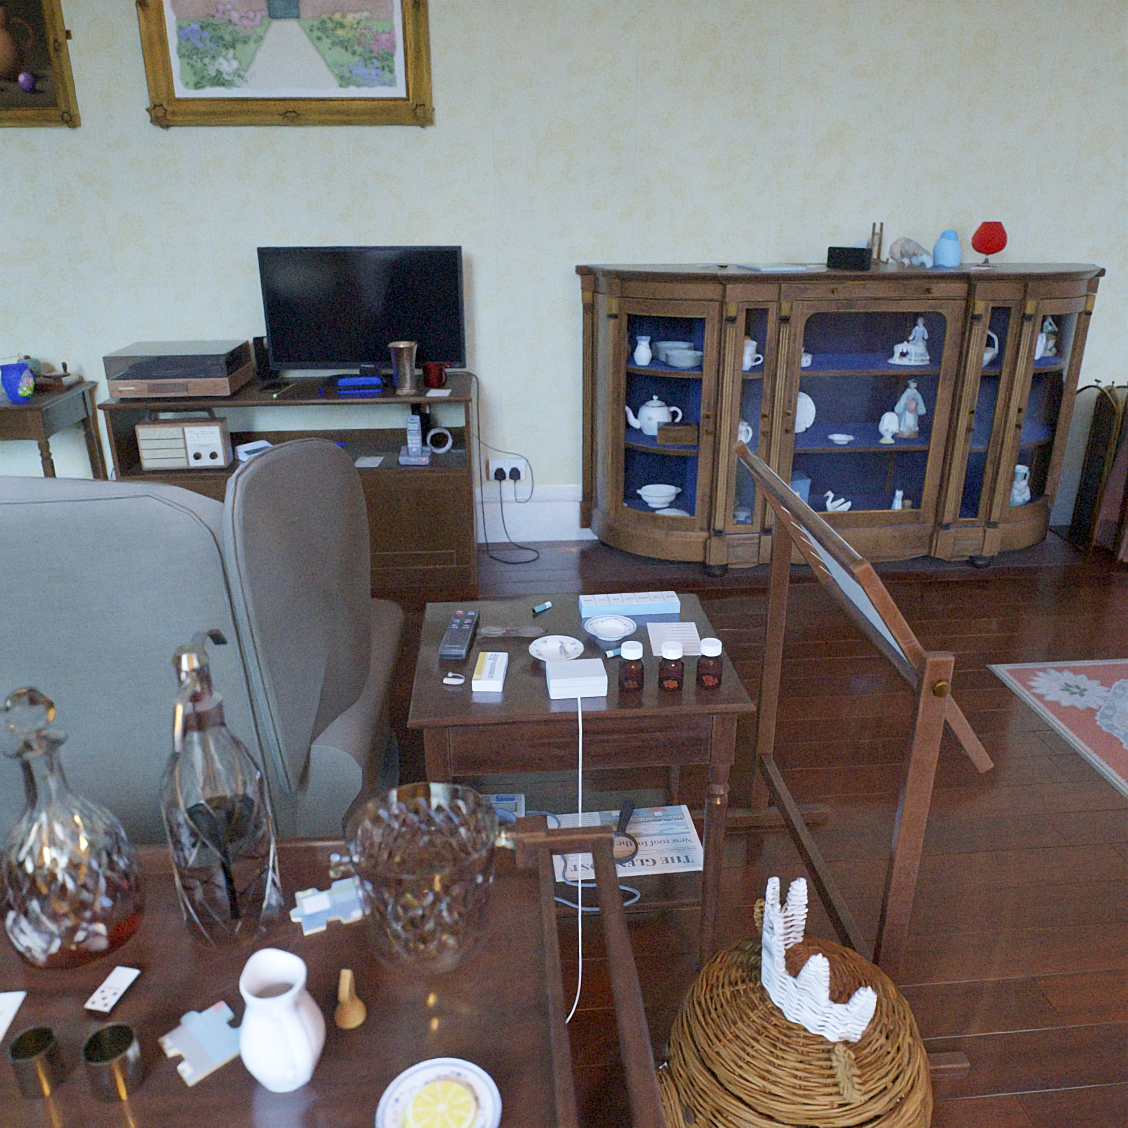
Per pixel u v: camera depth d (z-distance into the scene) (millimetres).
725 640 3065
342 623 1348
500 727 1477
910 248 3353
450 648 1615
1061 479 3832
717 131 3439
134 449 3380
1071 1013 1655
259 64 3214
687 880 1722
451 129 3363
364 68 3246
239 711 1222
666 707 1463
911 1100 1099
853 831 2141
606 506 3656
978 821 2173
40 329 3494
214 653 1168
